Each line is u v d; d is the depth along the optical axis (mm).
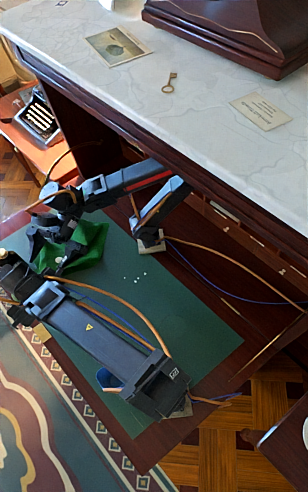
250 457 1396
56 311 559
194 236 1113
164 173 783
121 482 1388
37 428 1523
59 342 970
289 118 499
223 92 549
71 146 1157
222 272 1036
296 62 523
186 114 529
